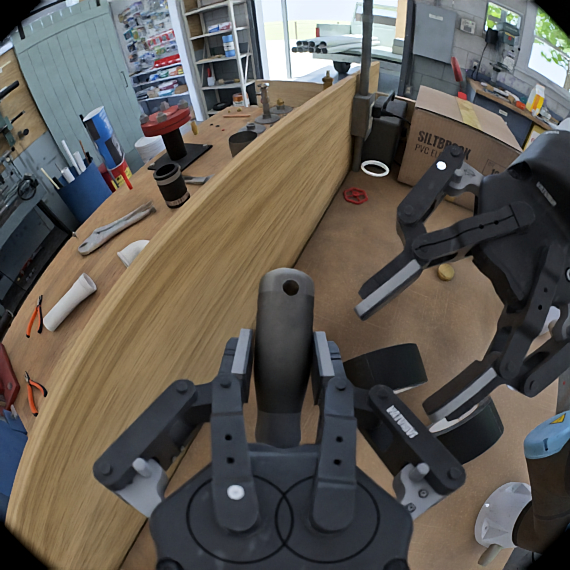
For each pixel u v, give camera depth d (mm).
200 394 100
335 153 483
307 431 332
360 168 654
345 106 431
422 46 1397
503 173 96
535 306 77
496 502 196
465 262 468
